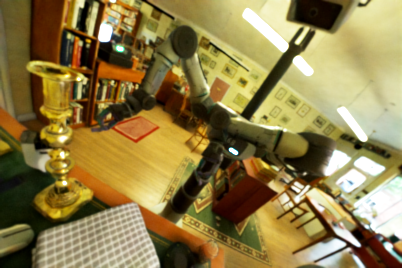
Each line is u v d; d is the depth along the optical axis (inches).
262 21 68.03
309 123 235.52
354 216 104.96
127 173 53.54
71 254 6.06
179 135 112.71
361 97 112.40
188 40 12.55
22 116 42.83
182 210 27.54
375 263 76.45
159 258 9.91
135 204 10.49
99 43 48.32
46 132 5.99
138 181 53.28
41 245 5.63
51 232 6.29
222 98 250.33
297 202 83.25
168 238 11.61
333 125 226.98
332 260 74.82
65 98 5.62
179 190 26.95
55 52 34.29
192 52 13.54
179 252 10.62
